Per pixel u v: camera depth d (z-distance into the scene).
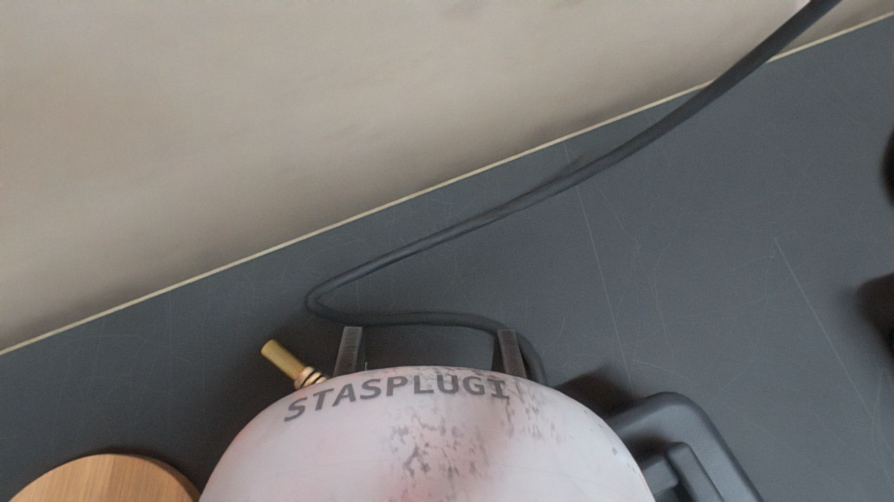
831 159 0.218
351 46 0.162
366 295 0.212
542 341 0.196
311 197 0.227
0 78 0.129
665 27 0.214
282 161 0.198
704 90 0.158
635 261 0.207
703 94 0.158
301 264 0.221
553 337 0.197
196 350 0.209
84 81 0.139
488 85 0.204
